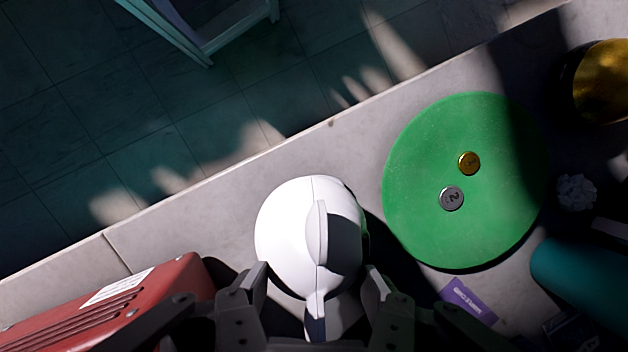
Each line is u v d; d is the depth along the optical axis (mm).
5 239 1018
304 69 1060
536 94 236
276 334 242
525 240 262
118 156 1022
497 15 1130
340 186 173
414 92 220
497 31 1142
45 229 1032
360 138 221
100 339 129
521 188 239
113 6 935
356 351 71
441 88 223
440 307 96
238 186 214
